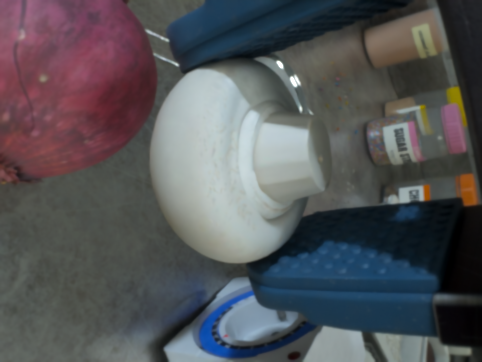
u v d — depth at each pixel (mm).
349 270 79
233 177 76
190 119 74
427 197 486
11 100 98
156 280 200
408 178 682
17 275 144
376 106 580
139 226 197
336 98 446
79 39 101
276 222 90
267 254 90
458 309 63
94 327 167
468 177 471
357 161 471
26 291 145
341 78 472
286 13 66
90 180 178
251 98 82
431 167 780
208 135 73
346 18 77
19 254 146
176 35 81
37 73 97
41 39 97
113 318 175
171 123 76
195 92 76
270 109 85
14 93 97
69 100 103
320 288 81
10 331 137
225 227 77
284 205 89
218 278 239
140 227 197
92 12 105
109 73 108
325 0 61
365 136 512
